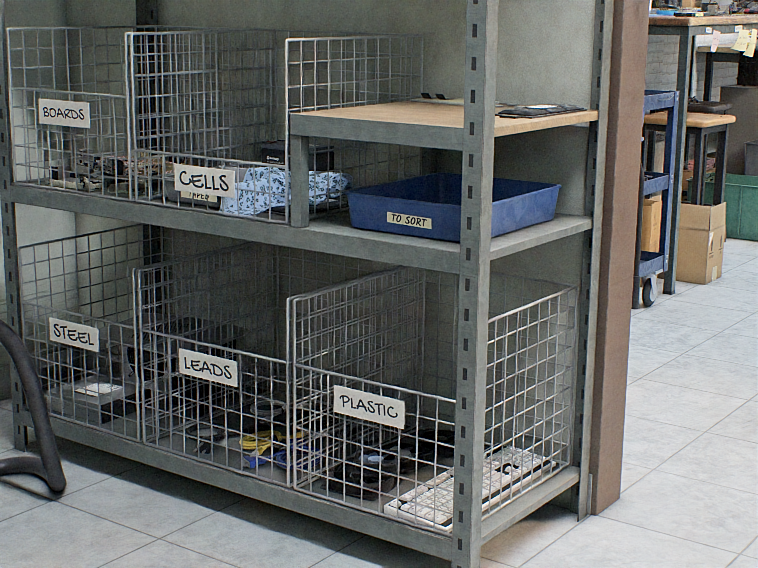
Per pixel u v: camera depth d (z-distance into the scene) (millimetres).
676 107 3971
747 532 2395
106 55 3051
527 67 2380
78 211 2517
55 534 2351
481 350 2022
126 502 2502
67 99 3153
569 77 2332
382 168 2622
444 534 2124
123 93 3040
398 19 2532
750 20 4517
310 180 2516
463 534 2089
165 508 2475
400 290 2651
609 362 2406
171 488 2575
